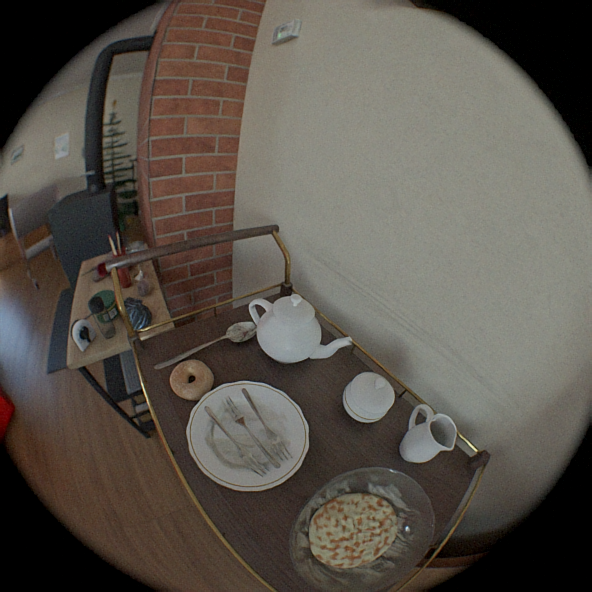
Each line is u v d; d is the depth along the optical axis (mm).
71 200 752
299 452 277
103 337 467
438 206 305
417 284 384
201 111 545
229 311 557
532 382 210
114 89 1489
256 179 694
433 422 292
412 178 323
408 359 441
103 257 778
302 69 380
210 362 426
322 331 549
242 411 333
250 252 867
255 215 762
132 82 1601
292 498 241
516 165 168
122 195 2154
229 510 211
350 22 213
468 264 292
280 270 738
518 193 184
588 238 91
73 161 1766
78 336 391
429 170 292
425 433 262
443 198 292
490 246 252
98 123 655
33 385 650
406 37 169
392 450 315
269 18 332
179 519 500
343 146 406
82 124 1511
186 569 297
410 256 380
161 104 446
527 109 97
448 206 290
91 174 810
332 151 433
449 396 367
